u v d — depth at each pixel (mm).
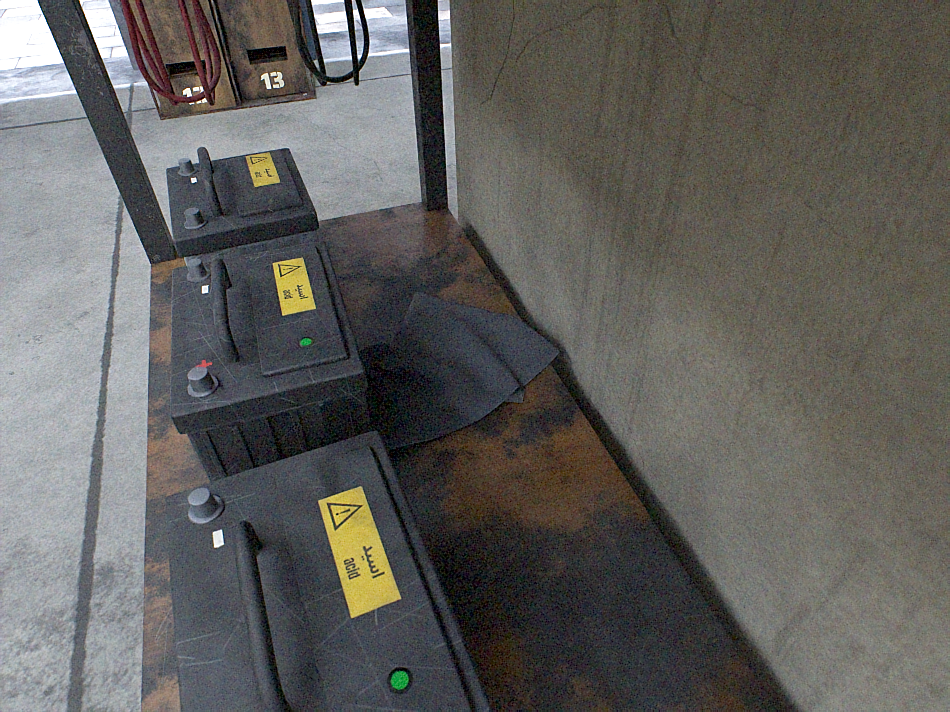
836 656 520
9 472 925
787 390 498
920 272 369
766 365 514
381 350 856
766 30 432
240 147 1712
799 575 539
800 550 530
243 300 686
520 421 789
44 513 873
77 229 1413
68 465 933
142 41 966
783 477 528
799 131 427
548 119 783
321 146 1713
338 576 444
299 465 523
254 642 375
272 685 360
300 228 830
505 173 968
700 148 526
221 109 1889
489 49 908
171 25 1728
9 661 728
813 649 546
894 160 368
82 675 717
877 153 377
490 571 643
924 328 375
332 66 2171
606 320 766
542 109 792
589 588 628
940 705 432
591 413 878
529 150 861
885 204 380
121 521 863
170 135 1772
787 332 483
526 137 860
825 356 453
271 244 833
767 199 469
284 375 601
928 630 426
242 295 692
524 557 654
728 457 596
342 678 395
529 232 933
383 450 534
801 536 525
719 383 581
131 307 1206
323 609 427
